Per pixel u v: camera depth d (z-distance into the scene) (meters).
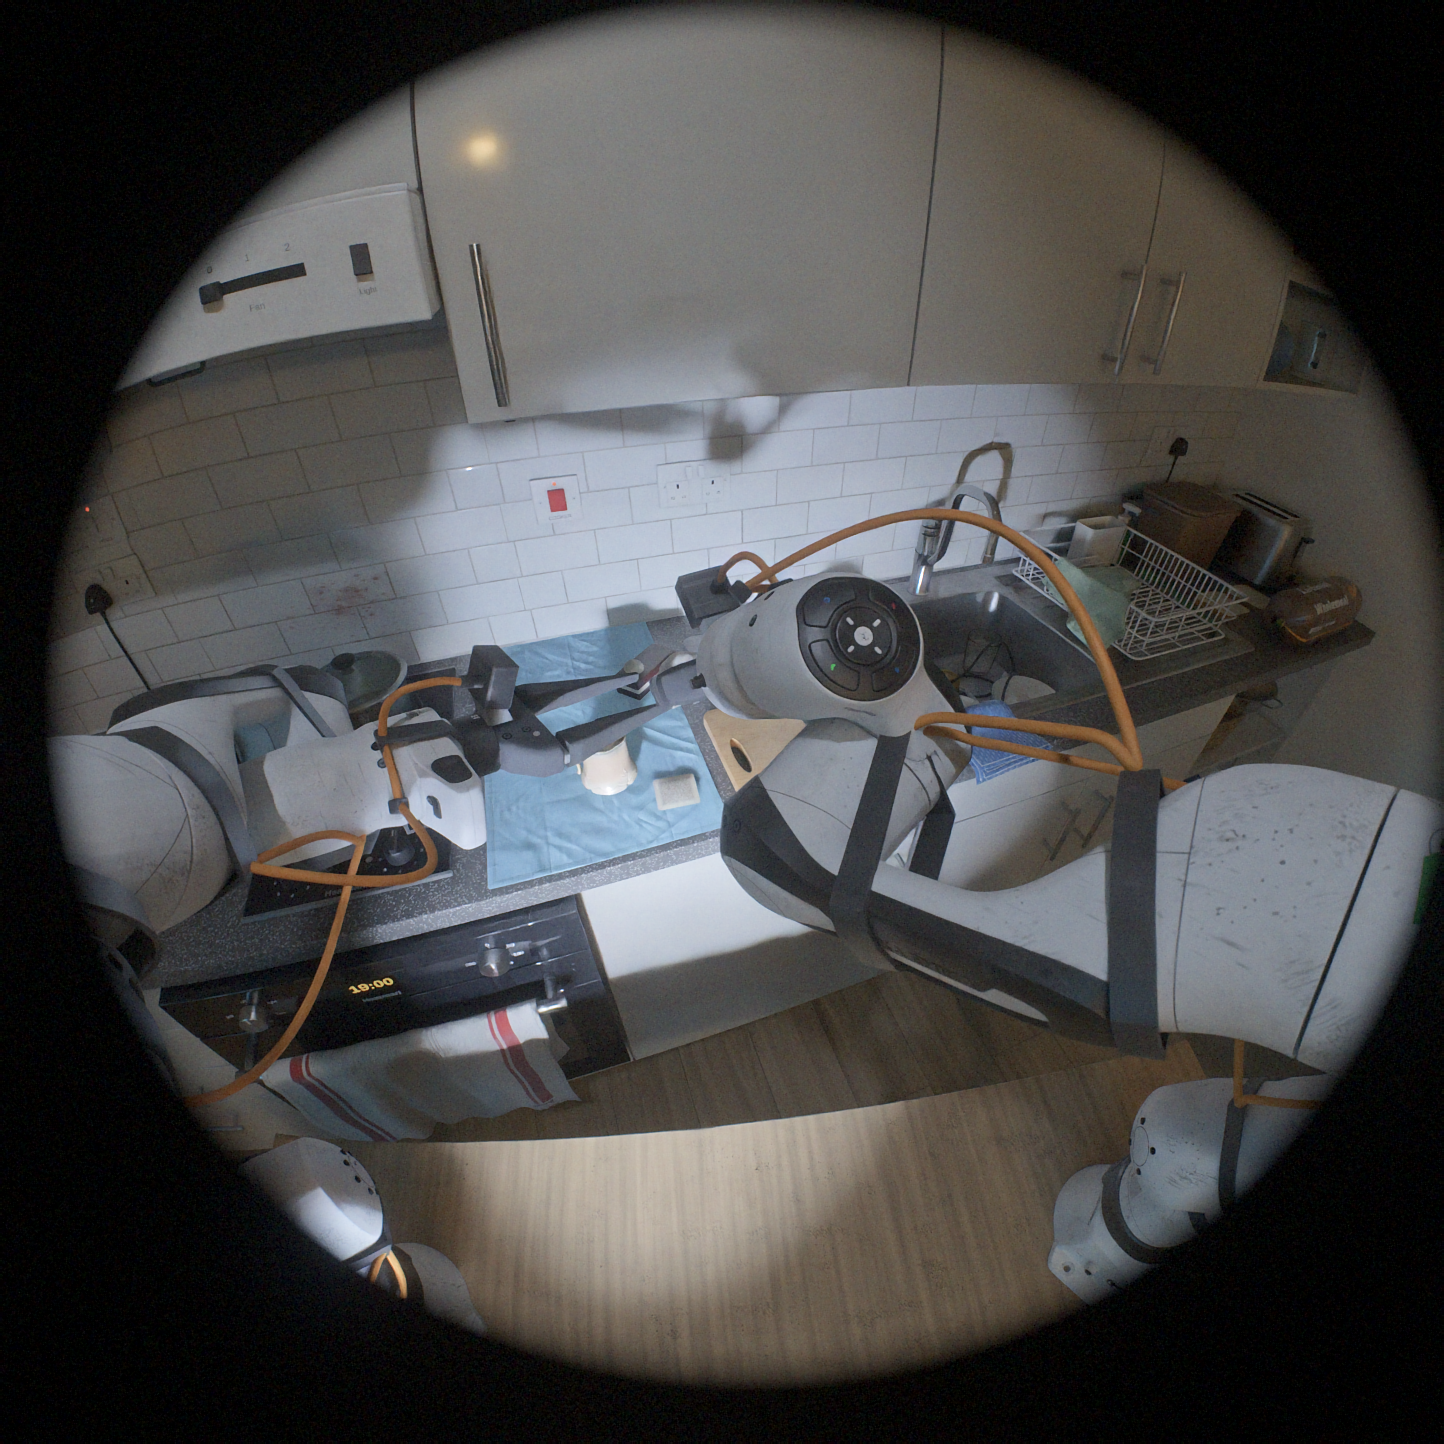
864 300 0.763
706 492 1.183
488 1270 0.560
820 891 0.309
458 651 1.215
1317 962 0.165
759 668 0.346
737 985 1.227
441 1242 0.577
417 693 1.111
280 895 0.765
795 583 0.340
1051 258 0.803
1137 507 1.463
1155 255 0.845
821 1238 0.603
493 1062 0.866
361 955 0.759
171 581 0.931
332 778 0.417
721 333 0.733
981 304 0.815
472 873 0.815
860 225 0.703
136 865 0.228
